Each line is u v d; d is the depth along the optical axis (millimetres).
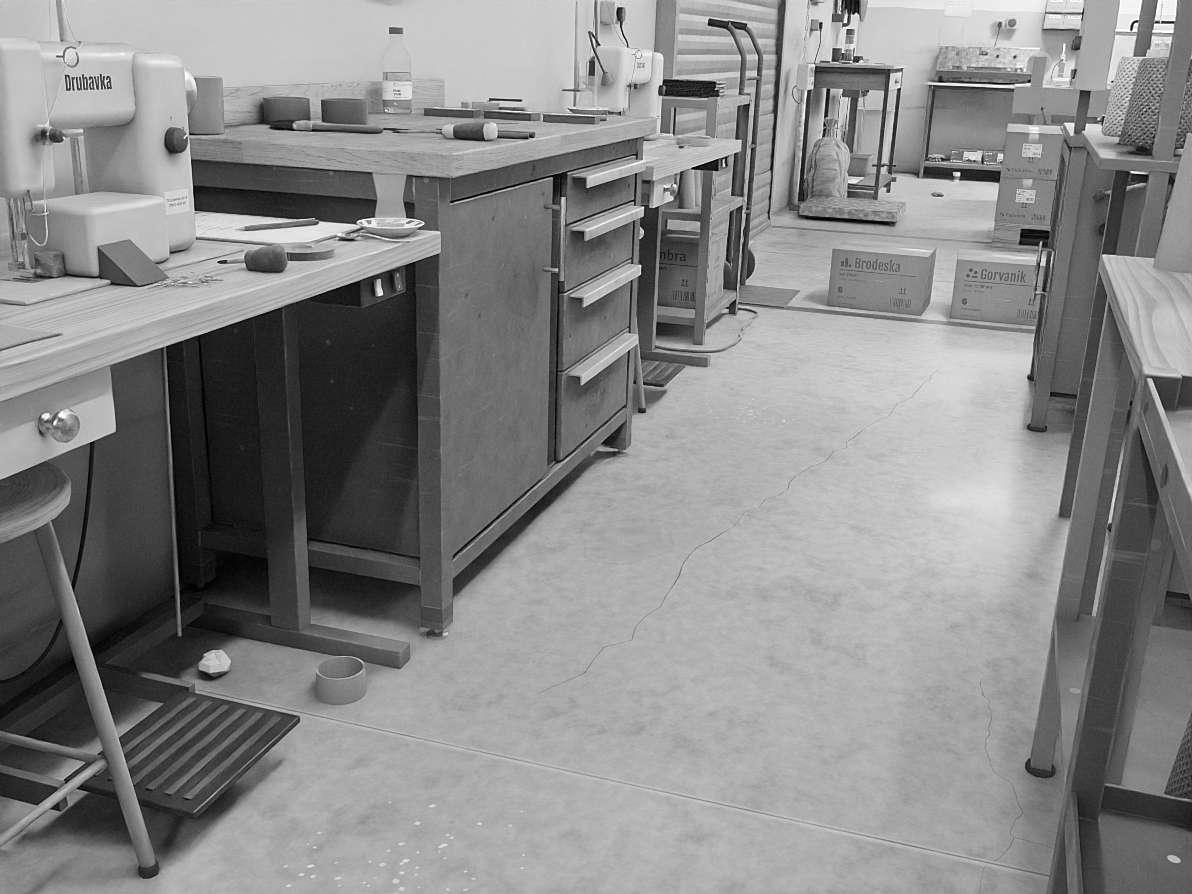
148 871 1597
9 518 1293
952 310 5086
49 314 1317
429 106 3115
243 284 1504
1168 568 2244
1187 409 844
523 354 2458
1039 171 6802
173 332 1347
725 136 6154
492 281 2258
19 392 1143
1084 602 2257
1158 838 925
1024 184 6845
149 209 1547
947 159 10890
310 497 2304
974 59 10400
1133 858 901
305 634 2191
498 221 2248
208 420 2327
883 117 8448
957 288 5054
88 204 1477
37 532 1410
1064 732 1507
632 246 3092
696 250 4565
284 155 2046
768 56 6987
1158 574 1119
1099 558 2225
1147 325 1248
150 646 2111
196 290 1461
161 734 1768
